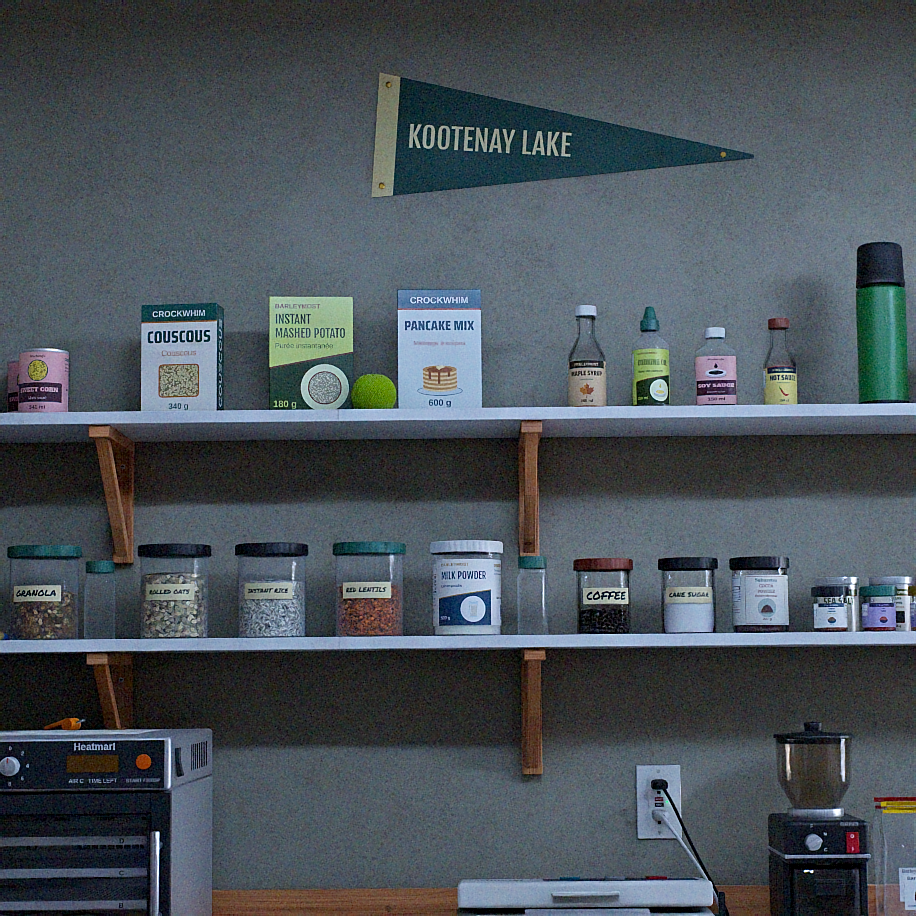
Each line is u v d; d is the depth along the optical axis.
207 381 3.184
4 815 2.706
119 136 3.386
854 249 3.356
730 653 3.289
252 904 3.235
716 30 3.397
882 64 3.389
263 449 3.329
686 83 3.388
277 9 3.406
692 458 3.322
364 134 3.383
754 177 3.370
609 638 3.049
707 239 3.360
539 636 3.050
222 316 3.232
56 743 2.710
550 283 3.354
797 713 3.278
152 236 3.367
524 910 3.122
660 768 3.266
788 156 3.374
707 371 3.184
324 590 3.304
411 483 3.321
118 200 3.374
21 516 3.321
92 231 3.369
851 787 3.265
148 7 3.408
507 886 3.034
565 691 3.284
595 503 3.316
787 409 3.083
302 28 3.403
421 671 3.289
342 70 3.395
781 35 3.395
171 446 3.331
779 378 3.178
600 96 3.387
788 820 3.036
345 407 3.191
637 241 3.361
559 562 3.306
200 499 3.321
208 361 3.187
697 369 3.191
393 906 3.233
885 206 3.364
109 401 3.339
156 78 3.395
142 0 3.410
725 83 3.387
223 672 3.292
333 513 3.317
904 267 3.353
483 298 3.353
